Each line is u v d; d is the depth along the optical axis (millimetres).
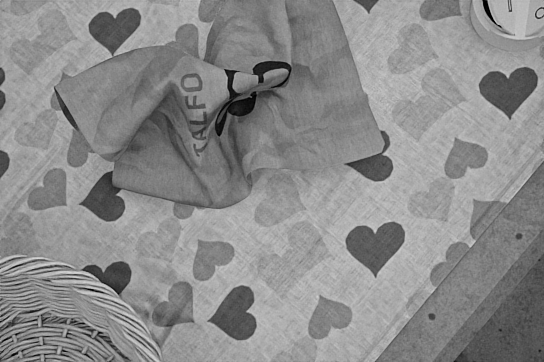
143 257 644
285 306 623
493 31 626
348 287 621
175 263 640
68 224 656
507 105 636
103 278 644
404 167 635
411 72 651
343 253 627
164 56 589
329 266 626
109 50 684
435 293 613
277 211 639
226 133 633
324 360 611
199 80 571
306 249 630
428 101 644
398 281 617
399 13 662
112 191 658
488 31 631
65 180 664
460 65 647
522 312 1373
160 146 636
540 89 636
